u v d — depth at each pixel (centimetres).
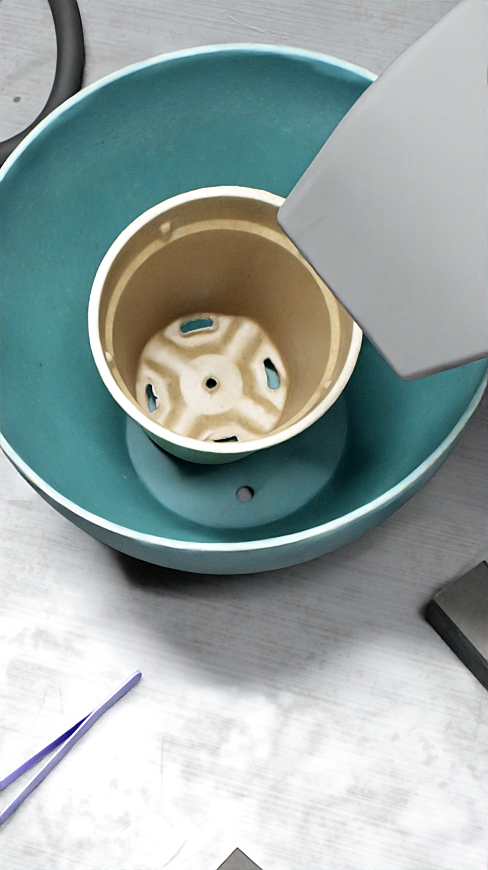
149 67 64.8
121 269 66.5
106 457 72.7
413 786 69.7
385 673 70.8
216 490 73.1
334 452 72.7
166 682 72.1
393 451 69.4
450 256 49.3
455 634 68.6
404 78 47.4
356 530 61.4
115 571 73.4
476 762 69.6
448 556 71.5
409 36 76.7
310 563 72.3
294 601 72.0
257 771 70.8
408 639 71.0
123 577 73.3
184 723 71.6
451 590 68.6
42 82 78.8
